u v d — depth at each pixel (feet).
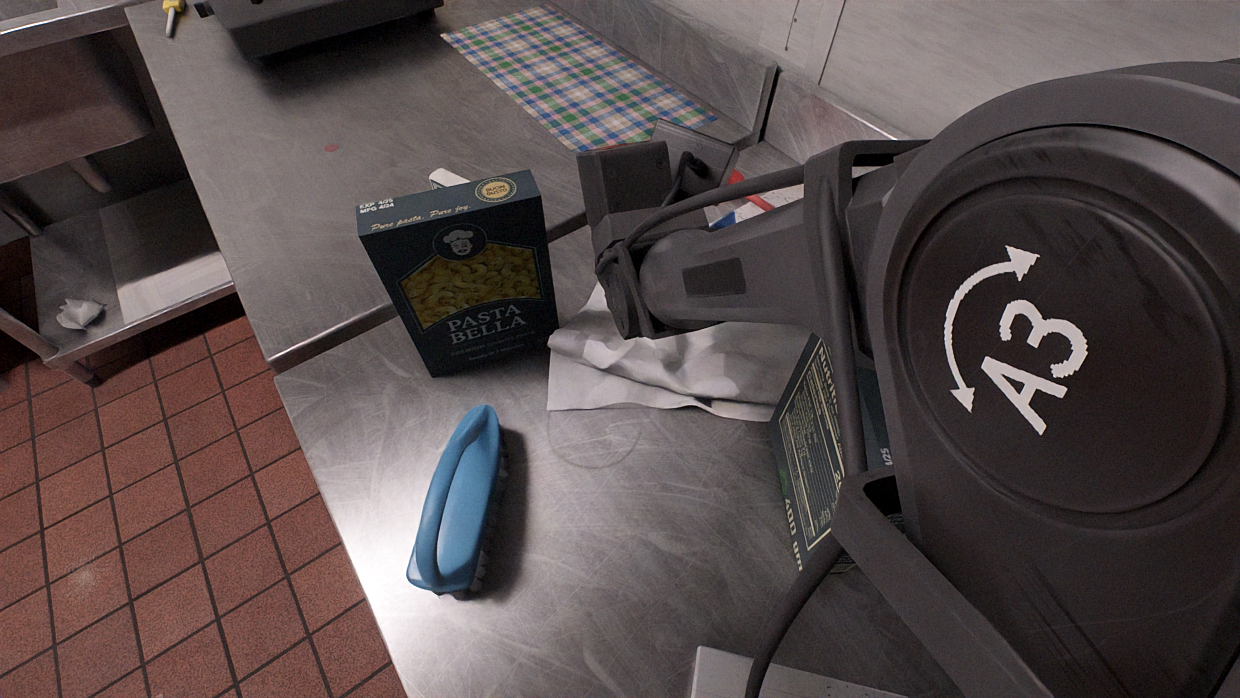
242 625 3.904
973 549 0.258
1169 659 0.179
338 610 3.977
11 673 3.687
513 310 1.624
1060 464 0.203
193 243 5.519
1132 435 0.175
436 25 3.231
